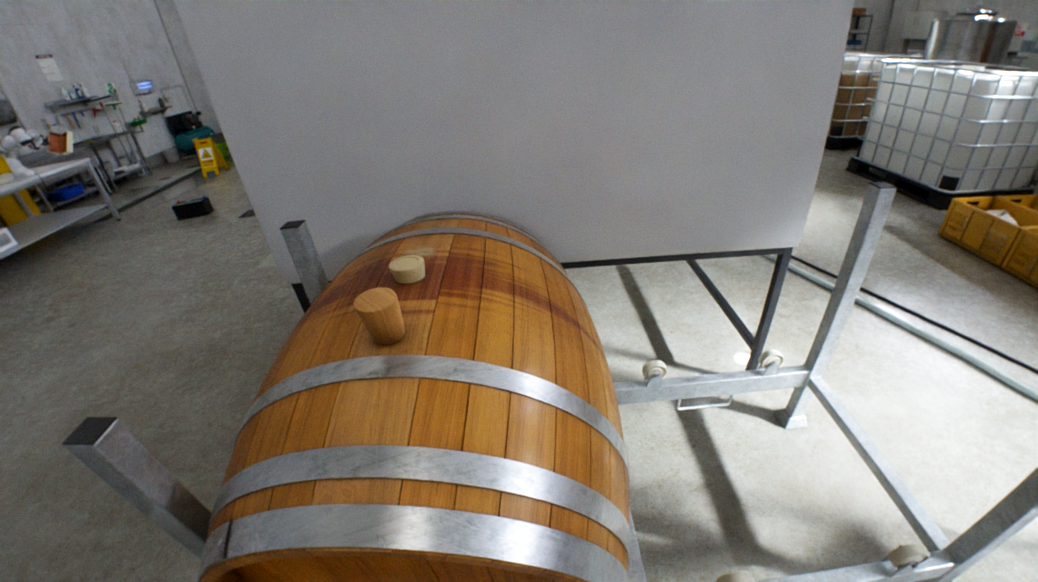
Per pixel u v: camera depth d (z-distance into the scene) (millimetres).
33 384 2141
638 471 1505
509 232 1099
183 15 972
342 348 648
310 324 763
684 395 1488
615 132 1191
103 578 1217
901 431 1505
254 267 3231
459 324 684
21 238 3905
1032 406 1505
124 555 1290
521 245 1025
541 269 960
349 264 1000
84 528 1377
